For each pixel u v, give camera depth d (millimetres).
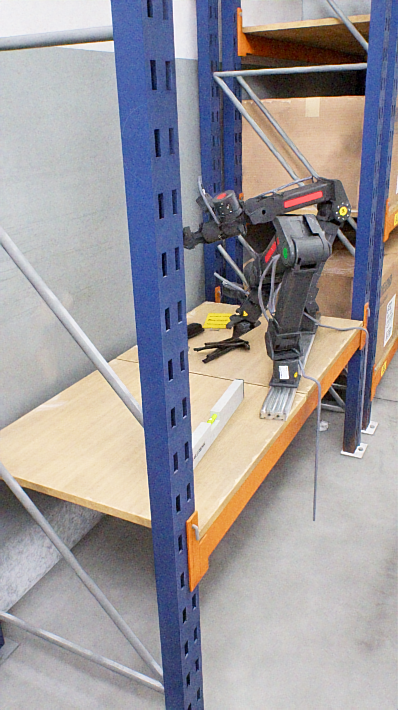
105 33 719
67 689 1312
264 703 1266
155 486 909
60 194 1477
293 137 2124
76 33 738
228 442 1277
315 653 1376
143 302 799
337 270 2257
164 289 793
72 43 748
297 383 1470
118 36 684
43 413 1427
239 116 2148
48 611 1518
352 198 2107
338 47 2792
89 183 1569
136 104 703
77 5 1433
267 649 1391
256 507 1878
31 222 1403
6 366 1399
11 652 1403
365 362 1910
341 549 1690
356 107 1999
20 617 1503
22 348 1437
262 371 1606
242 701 1272
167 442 866
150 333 812
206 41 1865
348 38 2384
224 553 1691
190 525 966
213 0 1851
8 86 1284
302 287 1326
